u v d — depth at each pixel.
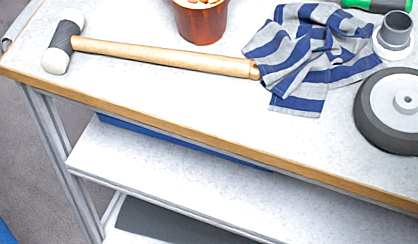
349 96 0.873
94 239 1.396
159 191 1.096
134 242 1.430
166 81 0.897
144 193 1.101
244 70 0.878
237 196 1.086
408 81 0.843
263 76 0.870
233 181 1.102
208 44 0.929
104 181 1.140
